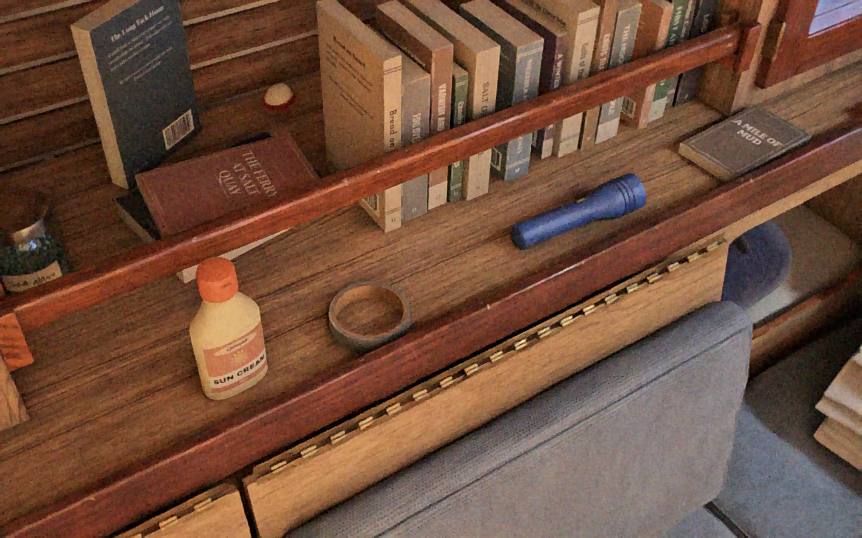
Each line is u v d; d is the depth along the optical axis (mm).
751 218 1265
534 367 1038
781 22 1163
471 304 950
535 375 1046
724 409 1176
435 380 956
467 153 1002
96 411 888
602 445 1047
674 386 1076
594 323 1061
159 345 949
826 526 1346
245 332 857
